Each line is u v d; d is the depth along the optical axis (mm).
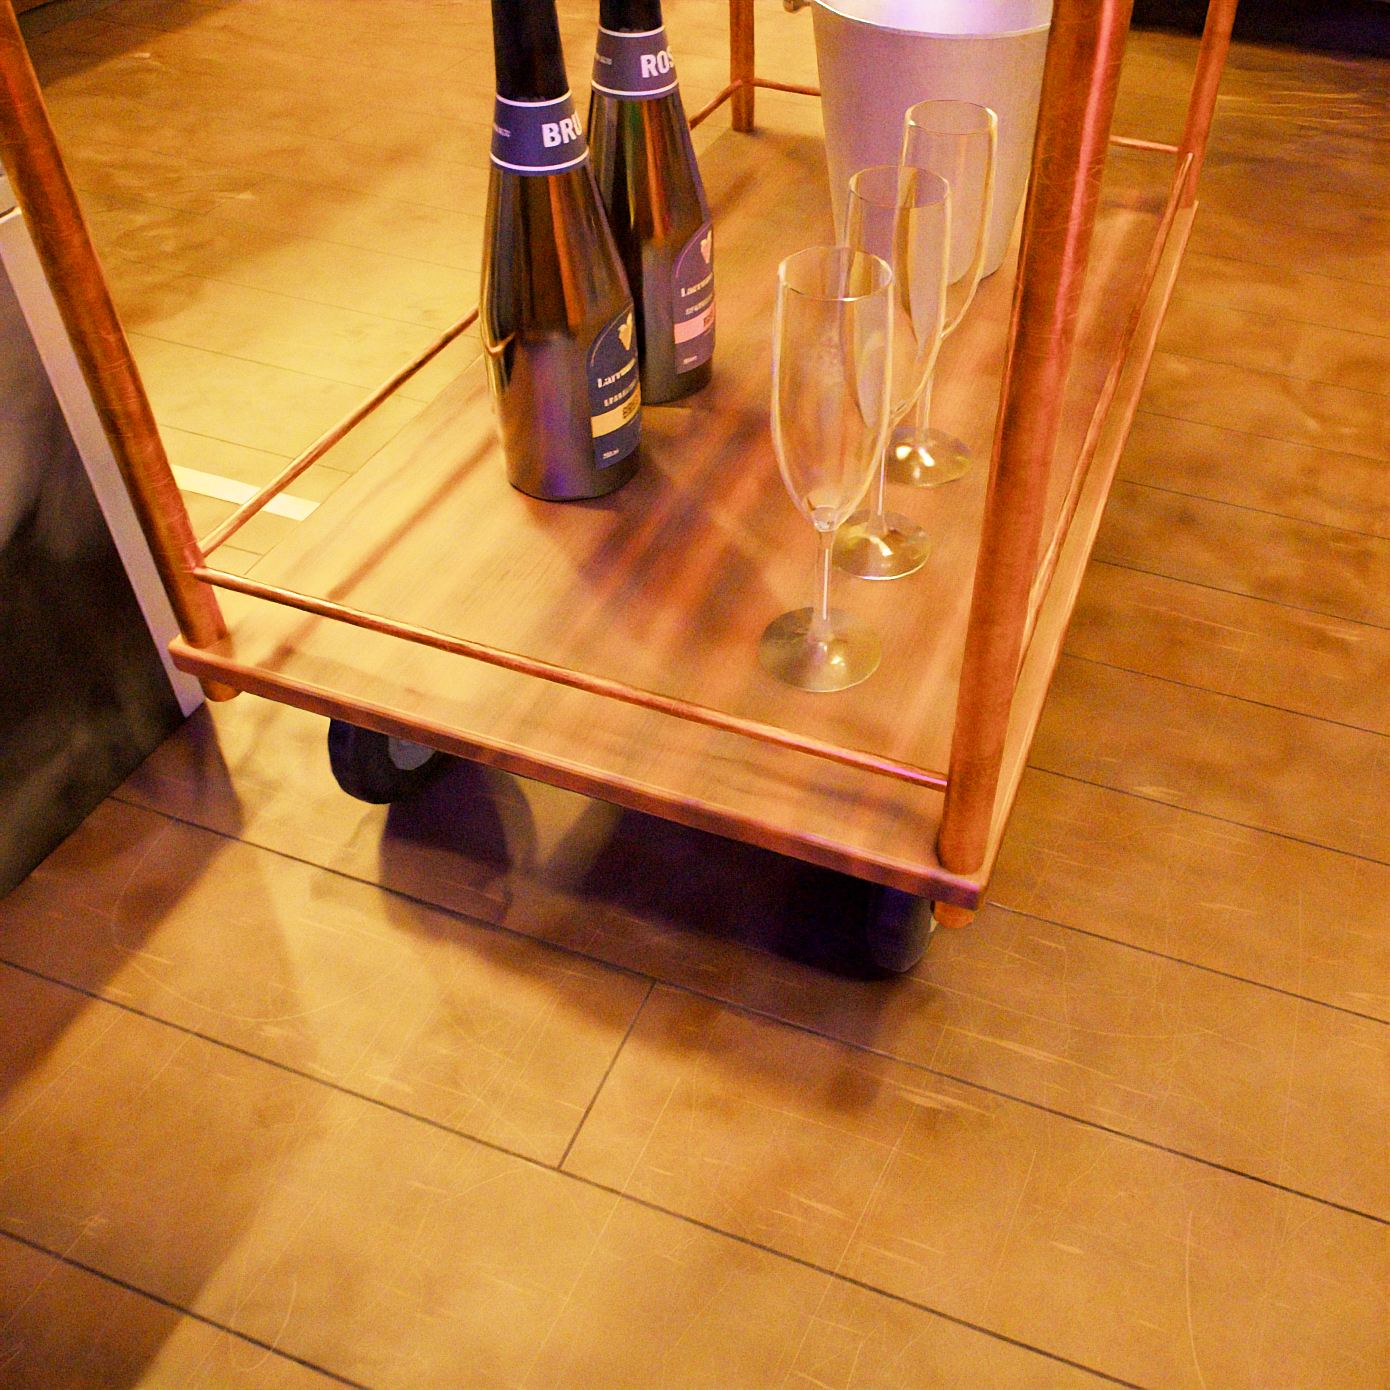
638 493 803
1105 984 770
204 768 868
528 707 663
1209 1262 651
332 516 775
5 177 671
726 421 866
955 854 586
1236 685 965
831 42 917
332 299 1348
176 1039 721
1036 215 397
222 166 1582
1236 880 830
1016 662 515
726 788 628
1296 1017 758
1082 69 365
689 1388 600
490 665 685
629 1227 654
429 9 2048
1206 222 1565
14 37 498
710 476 819
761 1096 709
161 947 765
